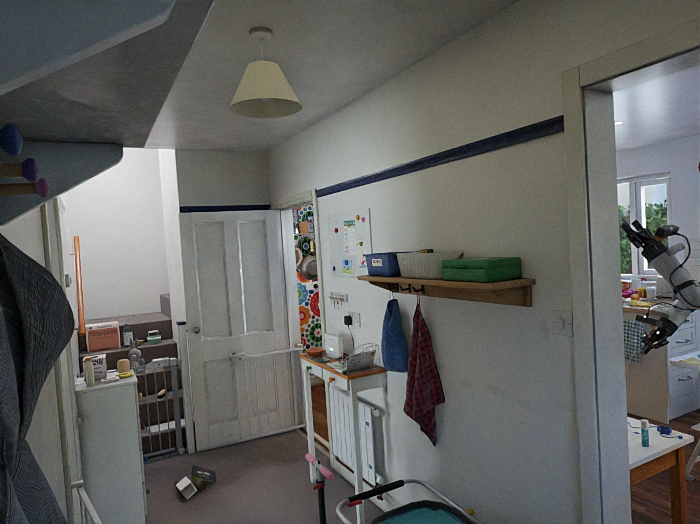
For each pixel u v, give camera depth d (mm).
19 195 725
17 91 521
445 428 2312
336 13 1756
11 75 275
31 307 468
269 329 4088
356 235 2908
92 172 770
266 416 4077
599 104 1585
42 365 492
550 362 1747
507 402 1947
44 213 1734
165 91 551
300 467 3489
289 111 1984
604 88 1559
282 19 1775
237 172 4099
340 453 3165
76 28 289
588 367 1594
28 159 539
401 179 2476
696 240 4800
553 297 1715
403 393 2609
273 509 2952
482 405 2076
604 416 1604
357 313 2978
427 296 2358
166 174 4327
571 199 1603
